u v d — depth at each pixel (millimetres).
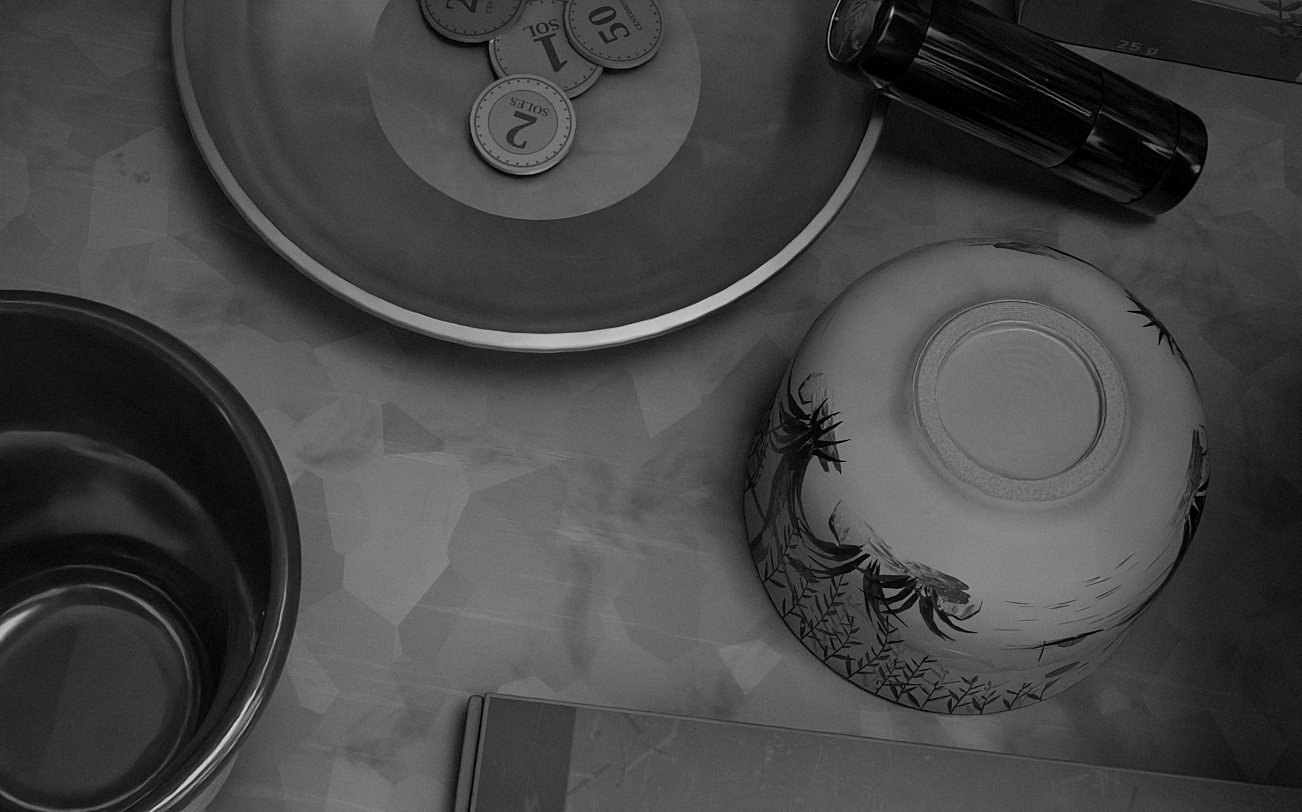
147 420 355
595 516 430
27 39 460
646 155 458
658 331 418
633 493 432
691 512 432
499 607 422
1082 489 375
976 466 374
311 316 441
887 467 378
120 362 346
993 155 467
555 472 433
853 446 381
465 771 396
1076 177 444
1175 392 390
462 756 398
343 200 444
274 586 328
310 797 406
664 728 399
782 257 425
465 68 463
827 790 397
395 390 437
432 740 411
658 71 466
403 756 410
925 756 401
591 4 464
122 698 403
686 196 453
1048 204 463
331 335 440
